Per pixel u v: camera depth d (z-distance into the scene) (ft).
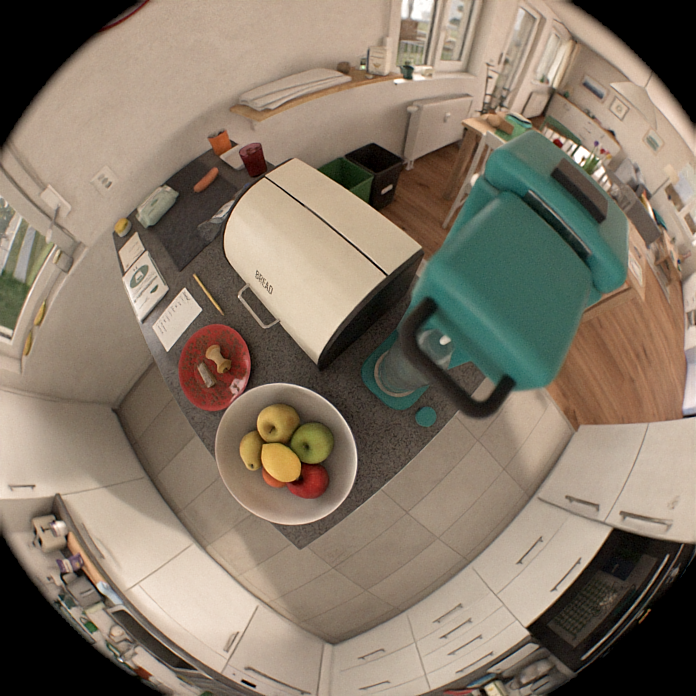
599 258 0.349
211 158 2.388
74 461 2.087
